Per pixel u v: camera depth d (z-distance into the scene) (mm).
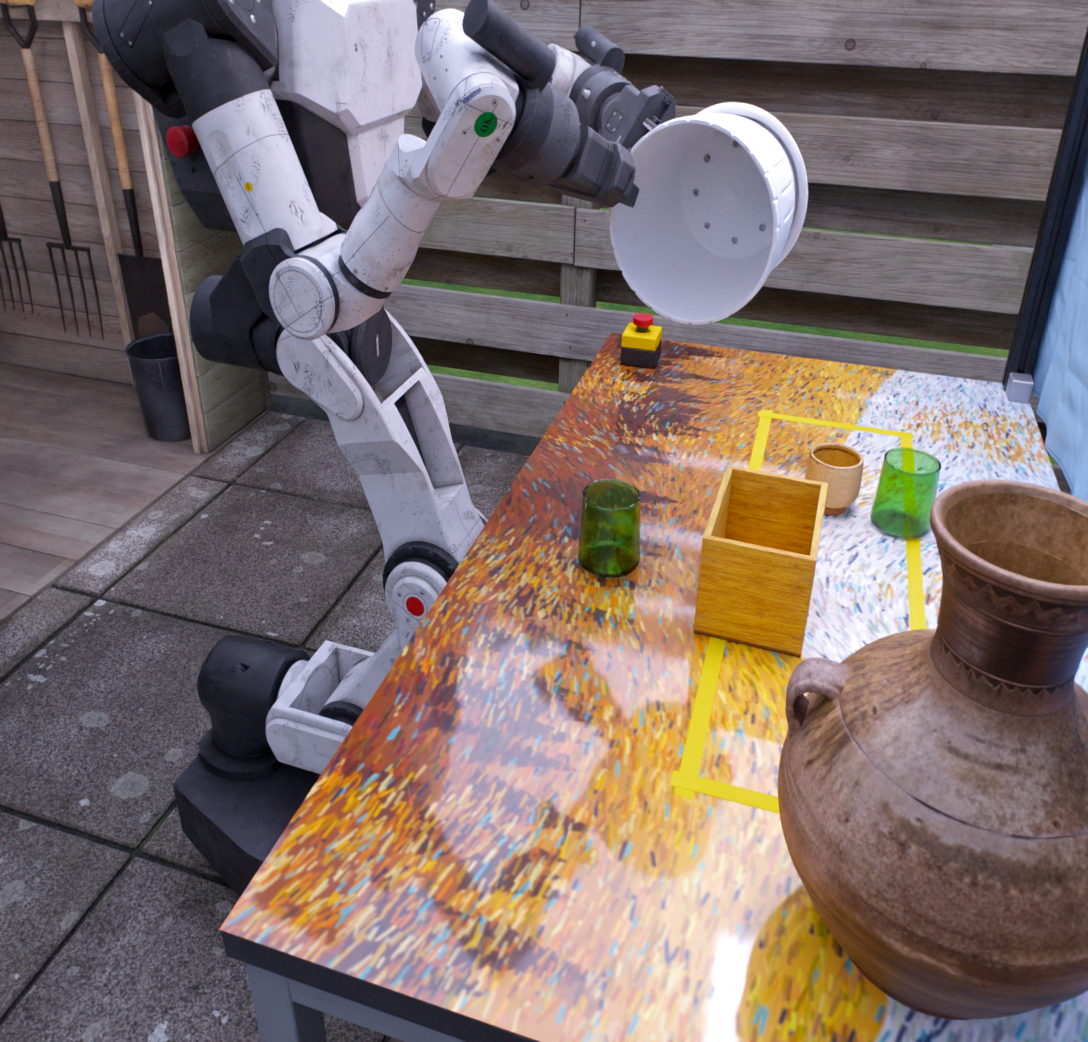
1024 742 617
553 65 891
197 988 1514
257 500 2819
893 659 701
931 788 619
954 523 655
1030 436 1556
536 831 860
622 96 1233
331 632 2293
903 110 2447
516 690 1020
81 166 3164
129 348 3078
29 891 1664
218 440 3082
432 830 859
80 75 2971
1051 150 2279
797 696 721
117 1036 1446
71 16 2875
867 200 2563
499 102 843
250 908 788
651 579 1200
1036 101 2348
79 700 2080
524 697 1011
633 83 2628
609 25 2475
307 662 1653
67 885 1676
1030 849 594
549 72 891
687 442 1526
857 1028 706
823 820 666
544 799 892
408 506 1333
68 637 2265
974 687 627
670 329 2766
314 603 2390
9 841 1755
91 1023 1463
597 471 1440
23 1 2843
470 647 1081
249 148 950
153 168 2667
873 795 640
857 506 1359
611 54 1283
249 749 1649
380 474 1326
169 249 2772
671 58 2570
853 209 2584
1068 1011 719
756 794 899
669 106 1207
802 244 2550
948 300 2493
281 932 769
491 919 782
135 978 1527
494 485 2916
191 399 2973
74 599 2390
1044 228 1579
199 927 1607
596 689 1023
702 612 1091
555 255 2783
